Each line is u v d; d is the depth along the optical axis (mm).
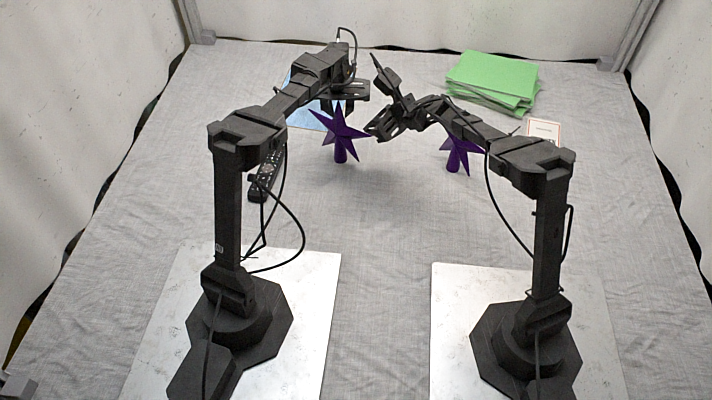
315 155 1330
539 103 1476
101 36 1208
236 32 1669
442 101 971
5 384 902
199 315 1006
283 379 934
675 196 2015
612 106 1469
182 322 1005
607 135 1389
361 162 1315
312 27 1635
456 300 1042
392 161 1318
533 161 725
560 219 758
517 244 1151
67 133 1105
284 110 839
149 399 908
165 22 1516
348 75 1048
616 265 1116
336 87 1078
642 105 1766
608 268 1111
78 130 1141
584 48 1590
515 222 1191
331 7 1558
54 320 1021
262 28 1637
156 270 1099
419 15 1552
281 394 916
